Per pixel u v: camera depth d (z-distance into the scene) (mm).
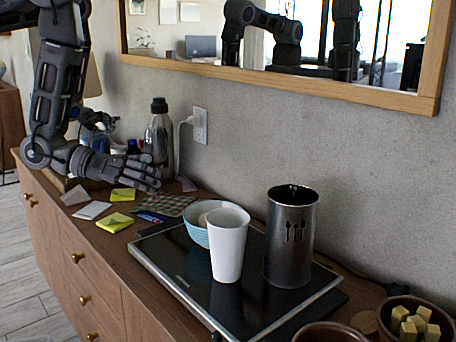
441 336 643
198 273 780
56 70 676
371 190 800
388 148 749
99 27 1709
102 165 706
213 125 1187
